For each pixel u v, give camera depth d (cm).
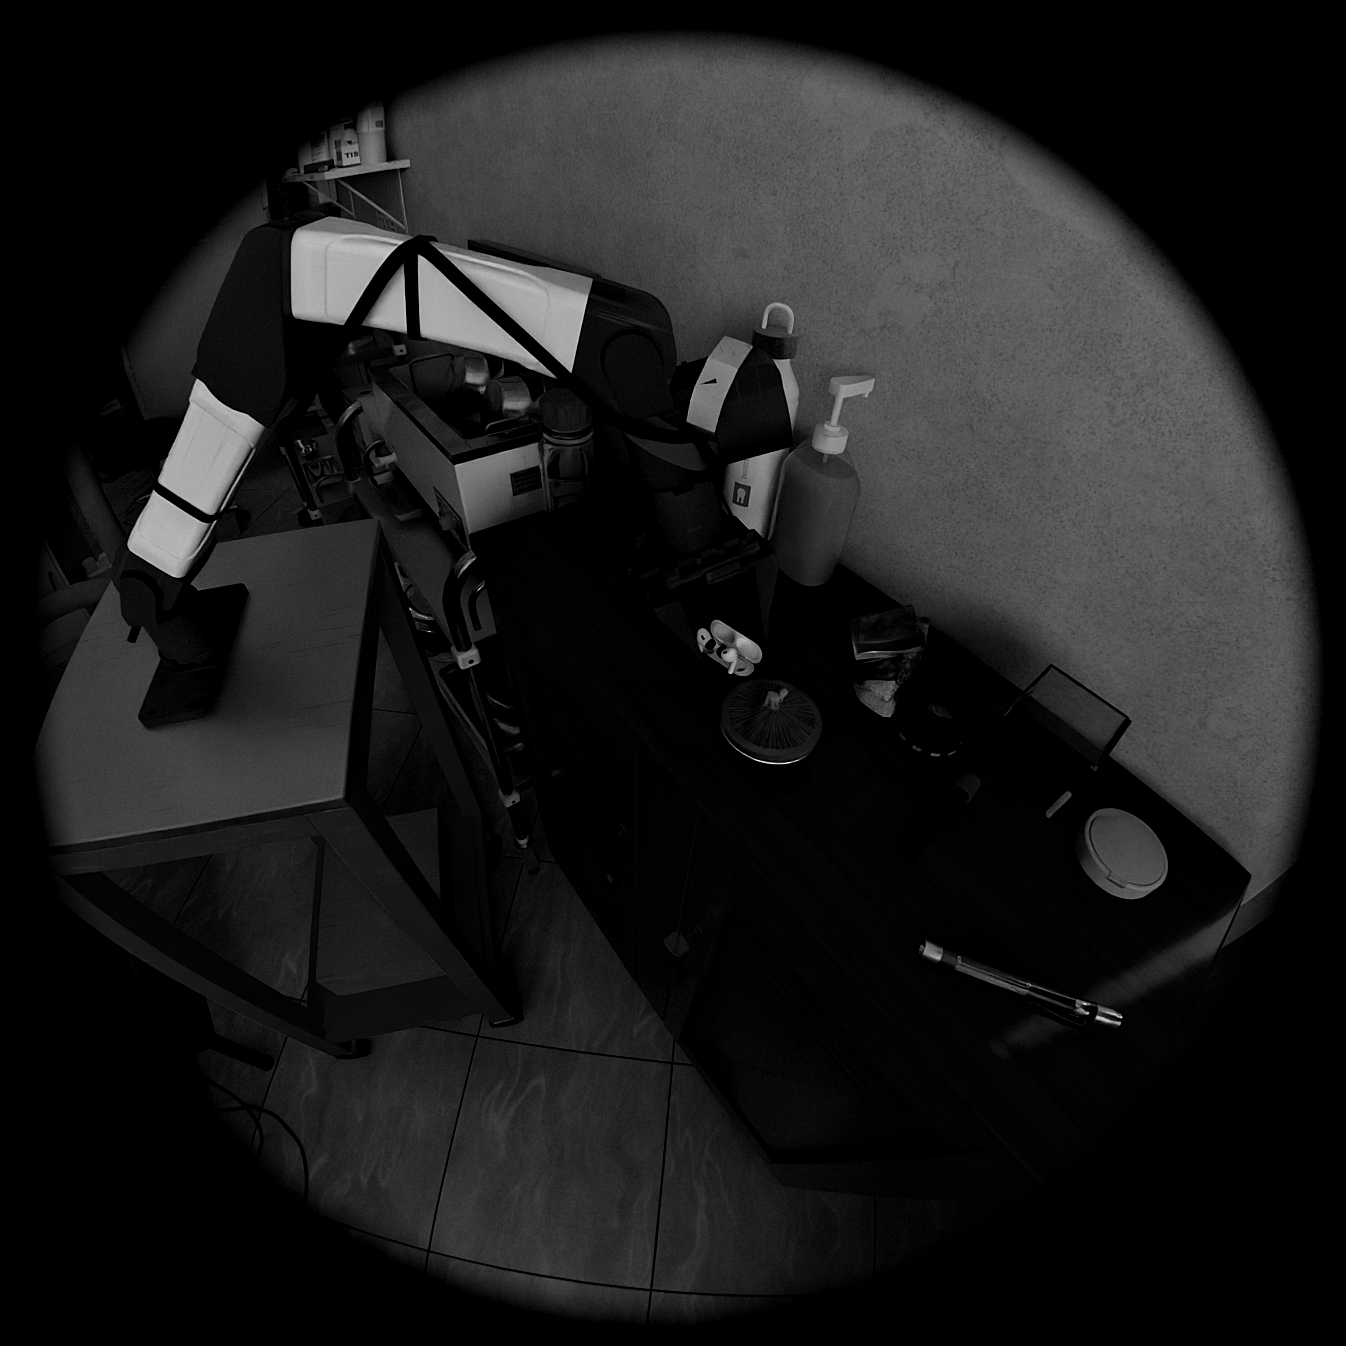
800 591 64.4
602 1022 114.9
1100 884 41.0
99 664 53.4
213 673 52.2
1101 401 40.5
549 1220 90.0
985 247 41.9
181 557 43.8
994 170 37.9
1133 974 36.5
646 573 49.0
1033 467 47.3
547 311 33.0
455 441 83.0
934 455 54.6
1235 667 39.6
